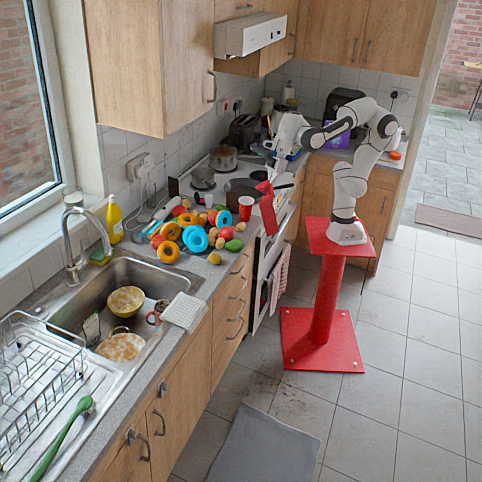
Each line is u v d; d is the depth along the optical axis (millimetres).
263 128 3197
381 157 2877
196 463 1969
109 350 1580
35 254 1516
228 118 2967
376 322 2808
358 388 2369
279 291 2670
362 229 2232
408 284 3159
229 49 1808
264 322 2742
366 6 2692
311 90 3385
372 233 3055
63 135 1756
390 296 3034
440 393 2377
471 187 4611
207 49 1783
